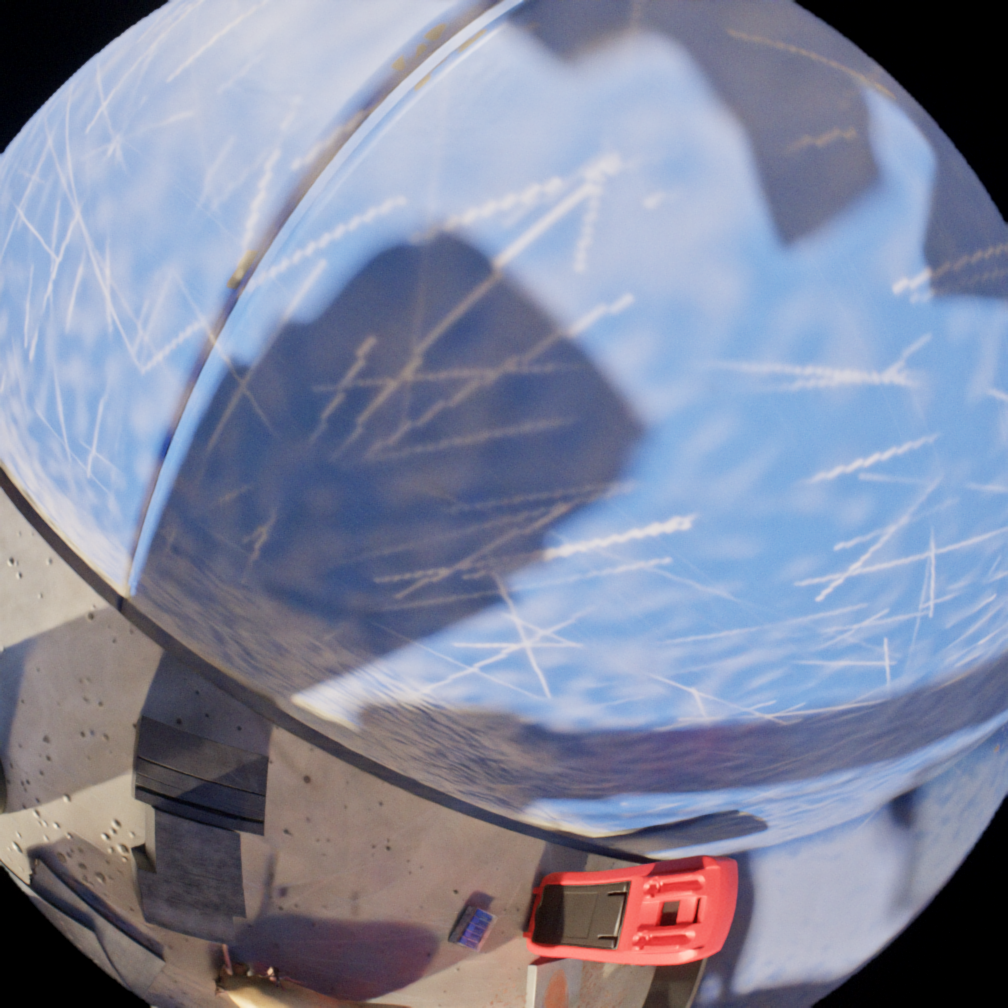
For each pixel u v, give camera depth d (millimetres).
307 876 193
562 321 84
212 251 85
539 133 62
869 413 78
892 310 62
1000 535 80
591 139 61
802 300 69
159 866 115
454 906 231
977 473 73
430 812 260
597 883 239
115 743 164
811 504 96
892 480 85
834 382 77
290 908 175
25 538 168
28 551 167
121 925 98
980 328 52
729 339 78
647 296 77
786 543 105
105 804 142
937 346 61
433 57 56
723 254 68
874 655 125
